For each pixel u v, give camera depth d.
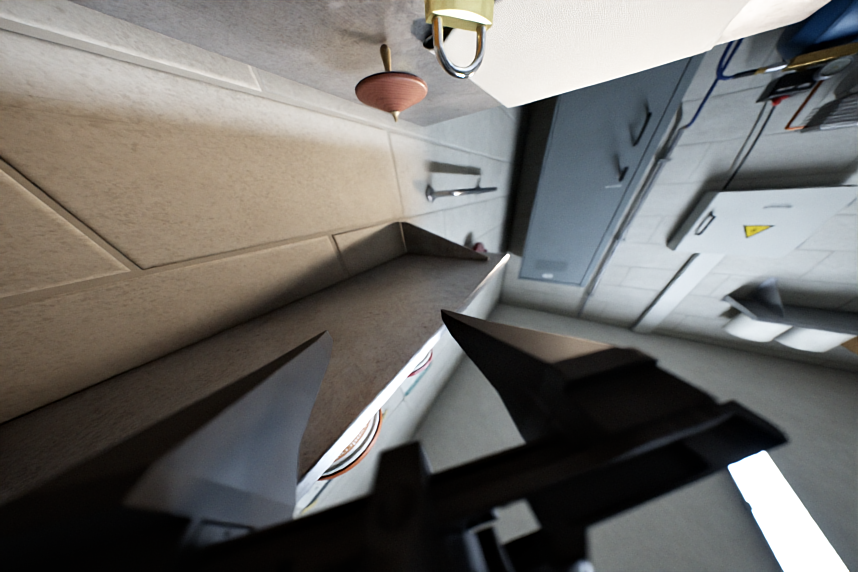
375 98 0.213
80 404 0.176
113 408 0.170
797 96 0.800
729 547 0.677
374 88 0.200
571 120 0.851
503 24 0.185
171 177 0.202
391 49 0.209
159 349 0.227
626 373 0.050
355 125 0.343
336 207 0.355
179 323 0.234
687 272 1.251
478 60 0.155
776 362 1.296
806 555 0.614
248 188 0.252
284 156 0.274
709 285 1.272
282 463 0.063
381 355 0.203
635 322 1.631
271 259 0.294
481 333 0.078
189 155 0.208
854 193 0.800
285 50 0.198
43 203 0.157
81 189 0.167
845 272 0.995
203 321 0.251
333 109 0.309
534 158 1.315
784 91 0.695
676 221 1.173
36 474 0.129
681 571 0.643
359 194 0.387
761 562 0.647
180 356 0.225
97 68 0.159
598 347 0.054
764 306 1.120
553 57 0.241
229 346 0.235
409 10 0.166
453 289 0.327
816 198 0.846
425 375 0.951
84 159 0.165
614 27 0.201
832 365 1.219
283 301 0.324
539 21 0.186
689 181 1.061
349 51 0.206
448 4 0.131
